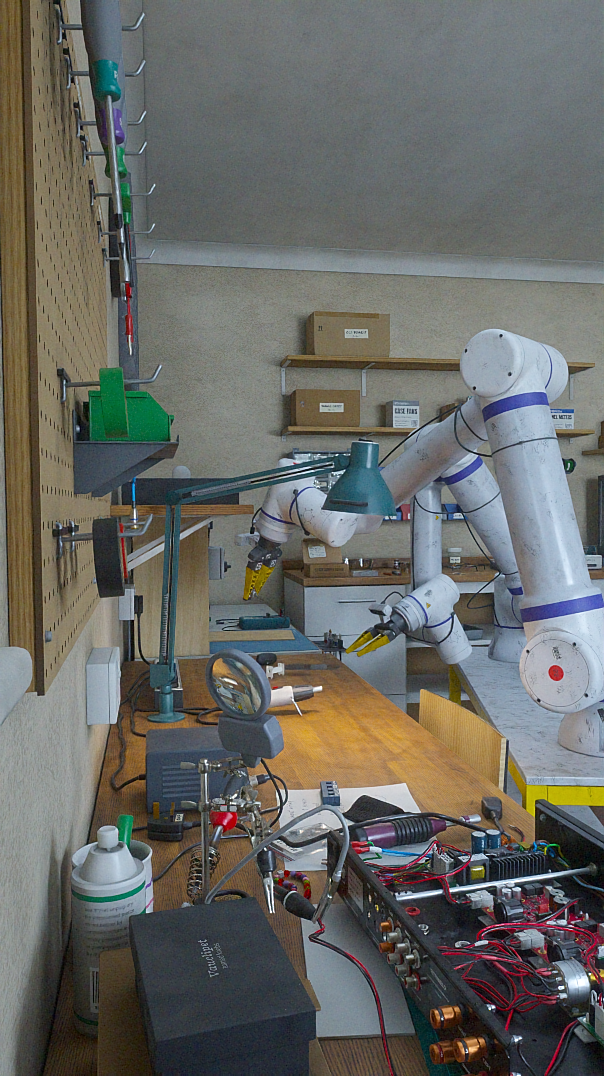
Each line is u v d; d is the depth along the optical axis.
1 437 0.542
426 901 0.897
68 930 0.895
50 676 0.592
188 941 0.592
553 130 2.670
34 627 0.559
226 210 3.361
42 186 0.591
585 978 0.691
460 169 2.973
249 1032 0.499
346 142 2.746
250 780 1.254
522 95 2.442
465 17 2.050
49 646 0.589
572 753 1.697
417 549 2.593
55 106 0.683
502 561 2.527
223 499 1.983
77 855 0.850
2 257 0.546
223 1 1.978
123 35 2.087
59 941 0.813
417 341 4.041
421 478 1.957
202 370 3.857
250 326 3.890
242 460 3.907
